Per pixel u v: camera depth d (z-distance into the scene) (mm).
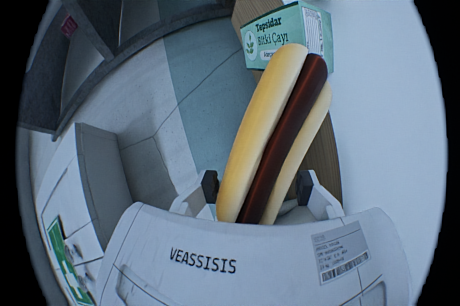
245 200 102
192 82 312
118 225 61
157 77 288
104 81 238
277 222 238
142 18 267
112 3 149
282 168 104
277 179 105
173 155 298
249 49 184
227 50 337
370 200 103
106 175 181
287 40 108
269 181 97
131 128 269
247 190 94
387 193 72
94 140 157
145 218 66
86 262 94
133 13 255
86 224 103
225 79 333
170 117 297
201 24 318
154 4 276
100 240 114
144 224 63
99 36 124
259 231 56
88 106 220
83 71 200
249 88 350
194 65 313
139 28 266
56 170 73
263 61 164
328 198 68
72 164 96
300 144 95
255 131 83
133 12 254
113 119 252
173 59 299
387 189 72
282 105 75
